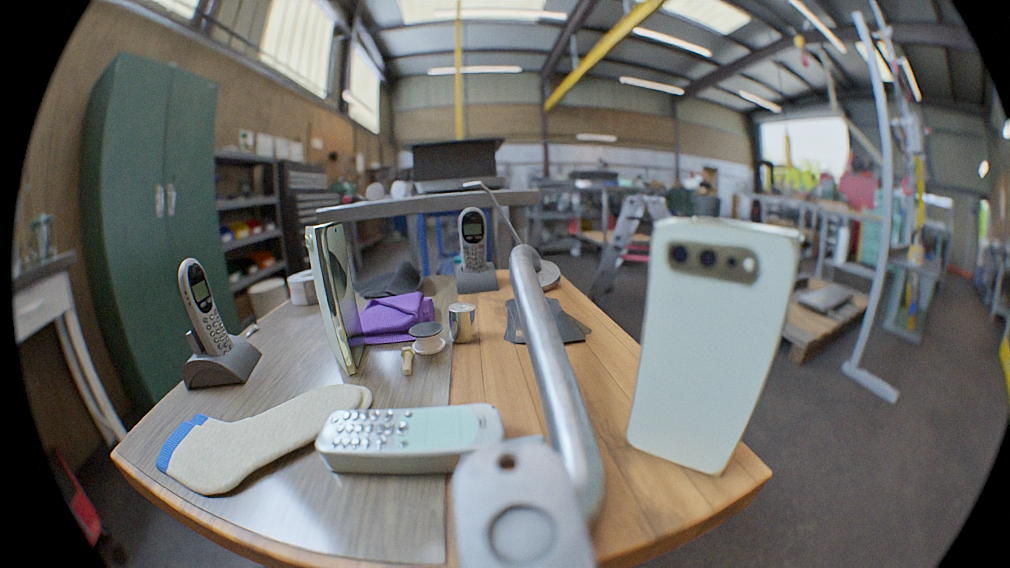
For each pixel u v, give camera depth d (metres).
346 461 0.143
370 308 0.390
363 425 0.167
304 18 2.284
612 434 0.189
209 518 0.066
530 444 0.108
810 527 0.305
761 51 4.390
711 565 0.355
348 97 3.307
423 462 0.152
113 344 0.389
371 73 5.490
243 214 1.847
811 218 3.420
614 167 8.948
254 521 0.084
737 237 0.110
